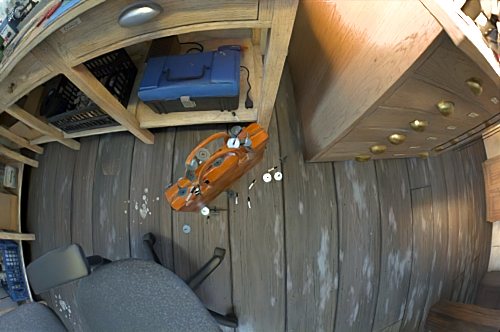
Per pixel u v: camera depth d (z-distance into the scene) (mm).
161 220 827
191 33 889
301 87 839
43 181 848
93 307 271
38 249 698
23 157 710
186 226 821
